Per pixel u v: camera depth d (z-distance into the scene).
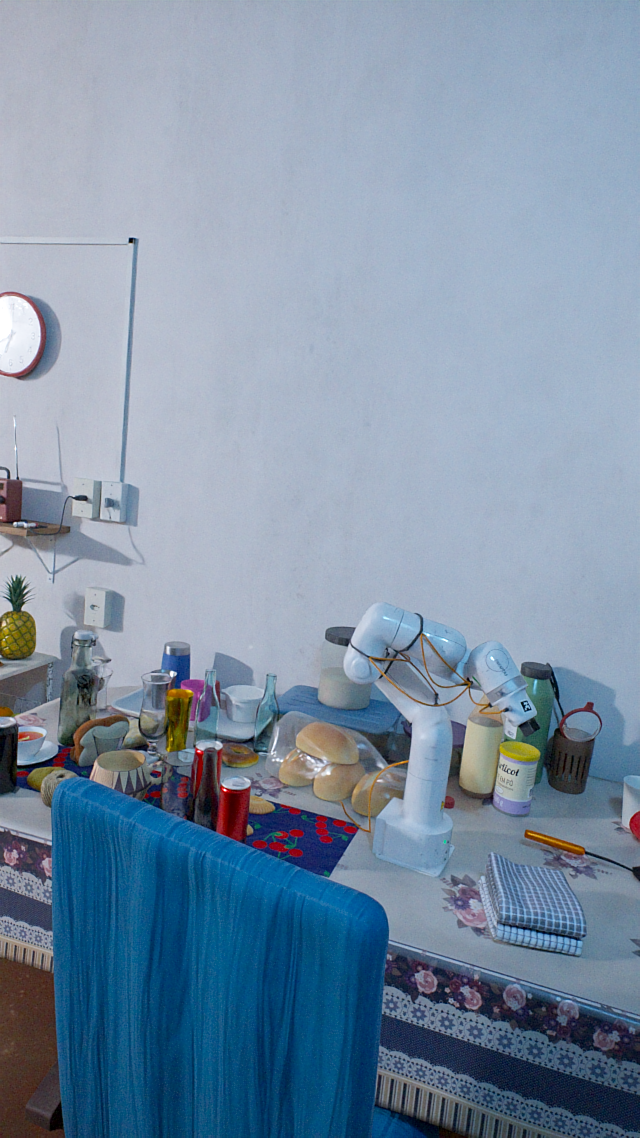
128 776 1.422
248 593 2.143
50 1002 1.999
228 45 1.972
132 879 0.902
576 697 1.872
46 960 1.399
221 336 2.077
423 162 1.842
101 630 2.330
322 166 1.926
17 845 1.379
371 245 1.909
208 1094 0.895
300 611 2.096
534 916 1.177
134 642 2.294
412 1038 1.163
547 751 1.912
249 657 2.167
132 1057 0.956
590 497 1.805
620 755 1.853
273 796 1.624
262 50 1.943
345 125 1.895
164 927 0.885
